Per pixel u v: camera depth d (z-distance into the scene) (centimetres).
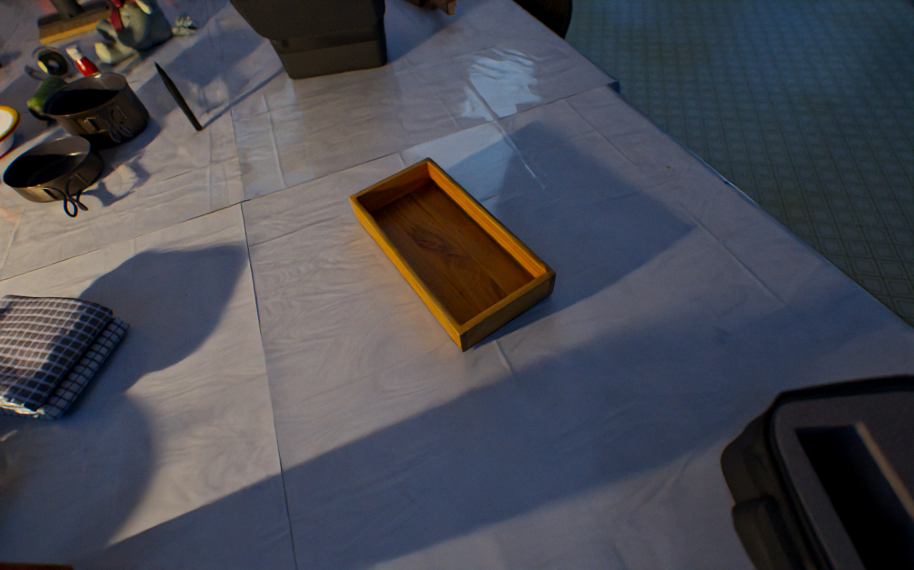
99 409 53.7
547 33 100.3
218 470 48.0
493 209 68.1
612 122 78.4
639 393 48.8
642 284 57.3
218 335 58.7
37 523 46.4
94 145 87.1
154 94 100.2
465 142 78.8
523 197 69.1
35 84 108.8
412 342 55.3
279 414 51.0
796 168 169.6
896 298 133.0
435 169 67.1
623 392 49.0
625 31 245.6
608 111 80.5
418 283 54.2
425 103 87.6
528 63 93.2
